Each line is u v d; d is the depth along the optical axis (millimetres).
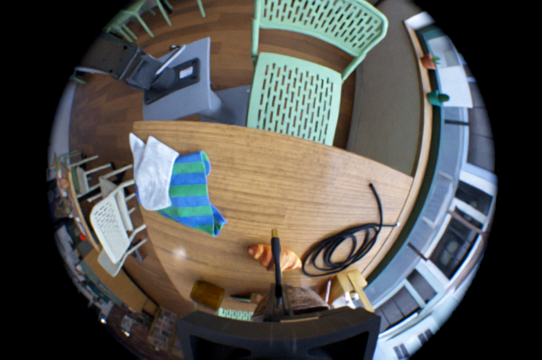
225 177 187
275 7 163
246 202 201
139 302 1320
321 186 203
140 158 151
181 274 259
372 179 209
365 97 705
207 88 229
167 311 2087
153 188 161
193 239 218
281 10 175
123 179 849
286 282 283
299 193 204
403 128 421
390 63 387
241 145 175
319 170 195
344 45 267
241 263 245
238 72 728
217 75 718
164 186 163
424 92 232
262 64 374
